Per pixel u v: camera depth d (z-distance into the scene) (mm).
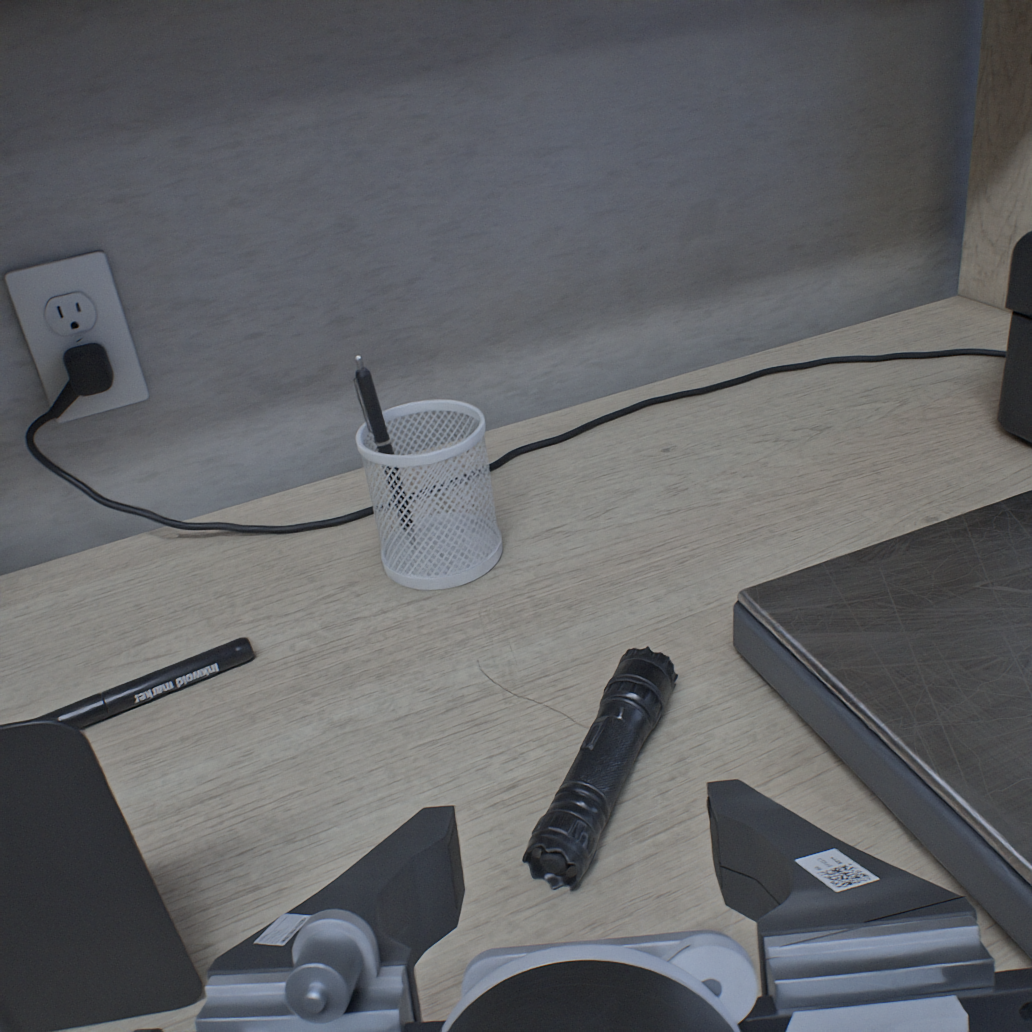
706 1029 145
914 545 526
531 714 514
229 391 749
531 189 776
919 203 941
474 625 588
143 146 650
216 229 693
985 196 900
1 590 687
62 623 641
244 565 678
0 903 339
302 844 454
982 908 381
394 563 629
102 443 726
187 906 430
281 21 650
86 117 628
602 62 752
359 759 500
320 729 523
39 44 598
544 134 760
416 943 233
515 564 640
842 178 891
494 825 452
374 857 236
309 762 502
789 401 803
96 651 609
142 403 726
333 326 760
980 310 930
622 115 779
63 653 611
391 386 802
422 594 623
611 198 807
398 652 574
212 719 540
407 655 570
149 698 555
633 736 460
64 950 356
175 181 668
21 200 633
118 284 682
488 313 808
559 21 725
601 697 520
